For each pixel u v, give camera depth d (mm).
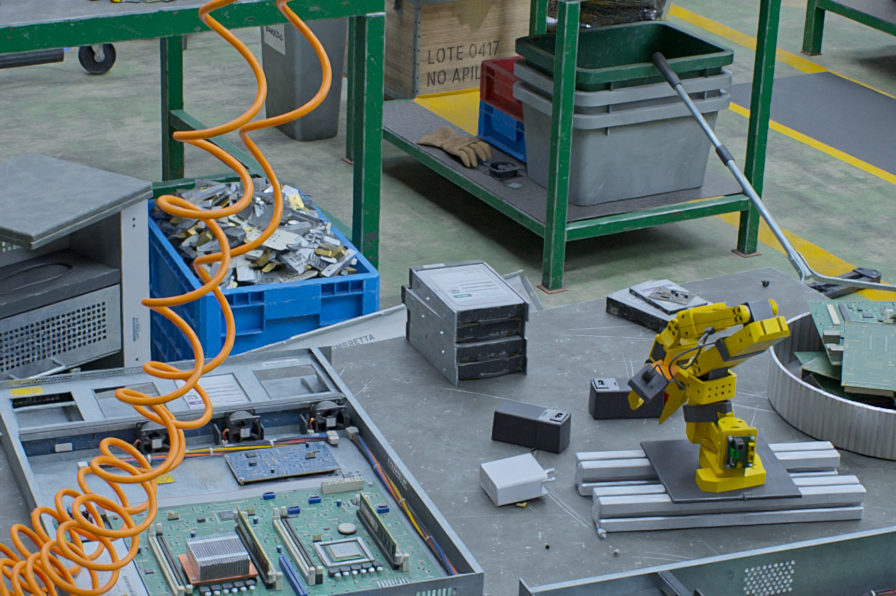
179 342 4779
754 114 5689
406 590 2357
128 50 7441
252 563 2430
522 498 2621
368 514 2525
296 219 4784
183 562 2425
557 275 5532
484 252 5786
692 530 2580
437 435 2793
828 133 6830
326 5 4805
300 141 6596
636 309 3151
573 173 5605
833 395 2875
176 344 4782
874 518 2626
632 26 5870
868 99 7186
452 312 2895
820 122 6934
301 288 4578
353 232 5105
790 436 2829
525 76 5663
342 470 2687
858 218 6141
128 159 6382
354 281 4642
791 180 6426
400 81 6630
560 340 3093
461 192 6221
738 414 2885
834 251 5889
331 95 6573
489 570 2474
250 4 4711
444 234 5901
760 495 2568
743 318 2500
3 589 2231
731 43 7807
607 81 5472
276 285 4566
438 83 6602
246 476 2648
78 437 2691
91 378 2837
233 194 4807
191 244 4719
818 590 2417
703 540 2558
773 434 2832
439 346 2961
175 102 6018
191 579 2391
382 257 5725
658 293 3167
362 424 2763
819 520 2610
